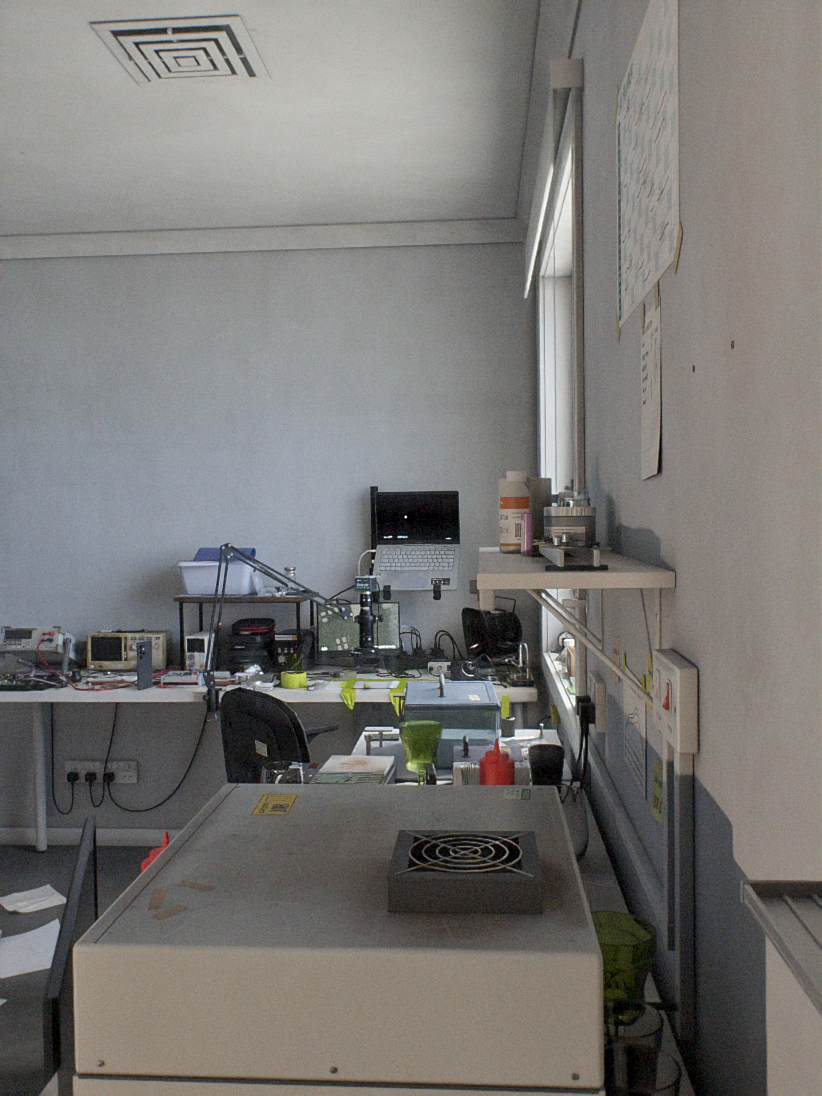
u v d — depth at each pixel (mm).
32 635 3800
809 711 670
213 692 3398
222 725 2936
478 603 3985
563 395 3382
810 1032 676
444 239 3940
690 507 1047
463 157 3197
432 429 3977
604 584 1134
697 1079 1044
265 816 1012
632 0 1399
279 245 3989
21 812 4152
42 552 4110
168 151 3109
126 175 3323
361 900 789
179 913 768
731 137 860
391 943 710
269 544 4040
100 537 4090
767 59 751
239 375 4027
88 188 3449
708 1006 988
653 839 1302
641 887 1408
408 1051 699
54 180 3362
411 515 3850
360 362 3990
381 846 916
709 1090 988
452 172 3337
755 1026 815
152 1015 712
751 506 809
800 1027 697
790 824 715
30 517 4109
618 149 1552
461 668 3485
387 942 711
